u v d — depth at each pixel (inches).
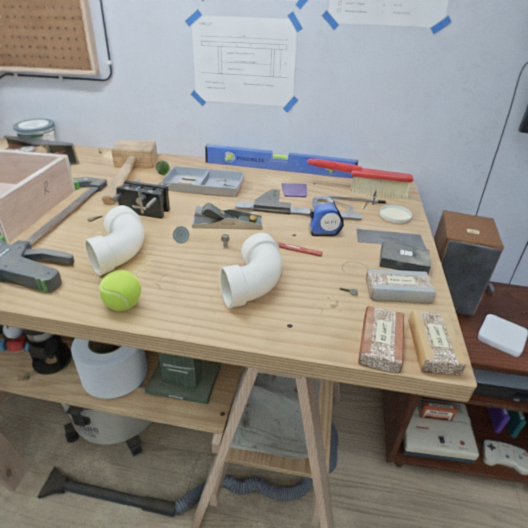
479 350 40.93
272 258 28.84
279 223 37.77
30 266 28.99
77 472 52.09
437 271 32.62
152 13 41.92
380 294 28.97
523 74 39.13
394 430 50.37
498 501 50.93
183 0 40.74
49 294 28.50
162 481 51.71
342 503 50.35
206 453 55.04
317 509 39.19
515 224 48.12
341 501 50.54
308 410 29.60
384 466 54.43
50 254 30.83
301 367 25.01
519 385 42.57
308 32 40.52
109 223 32.52
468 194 47.11
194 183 43.85
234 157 49.64
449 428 52.73
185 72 44.85
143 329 26.14
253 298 27.74
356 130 45.26
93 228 35.80
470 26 37.70
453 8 37.14
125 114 48.85
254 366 25.71
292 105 44.88
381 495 51.28
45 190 37.07
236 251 33.76
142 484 51.28
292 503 50.16
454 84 40.83
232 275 26.63
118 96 47.71
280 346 25.44
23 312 26.93
